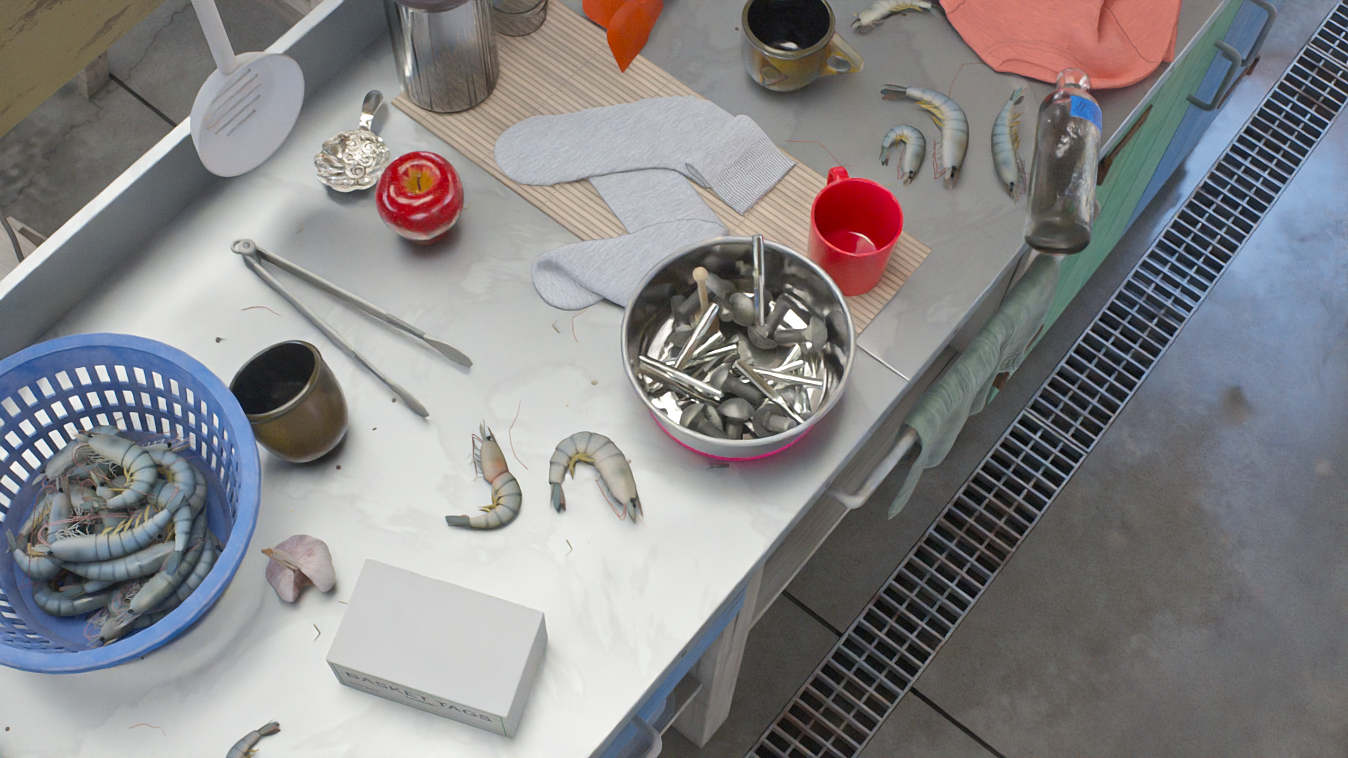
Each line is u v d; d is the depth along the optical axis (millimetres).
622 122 1497
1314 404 2340
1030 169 1499
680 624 1294
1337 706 2131
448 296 1428
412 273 1439
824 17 1494
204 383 1252
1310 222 2485
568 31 1560
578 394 1386
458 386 1388
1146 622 2184
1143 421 2323
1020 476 2388
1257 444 2309
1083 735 2112
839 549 2228
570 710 1261
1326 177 2525
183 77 2582
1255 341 2386
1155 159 2076
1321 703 2133
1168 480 2281
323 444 1311
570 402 1383
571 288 1426
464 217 1466
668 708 1779
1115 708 2129
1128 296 2423
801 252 1449
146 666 1271
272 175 1485
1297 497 2271
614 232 1456
